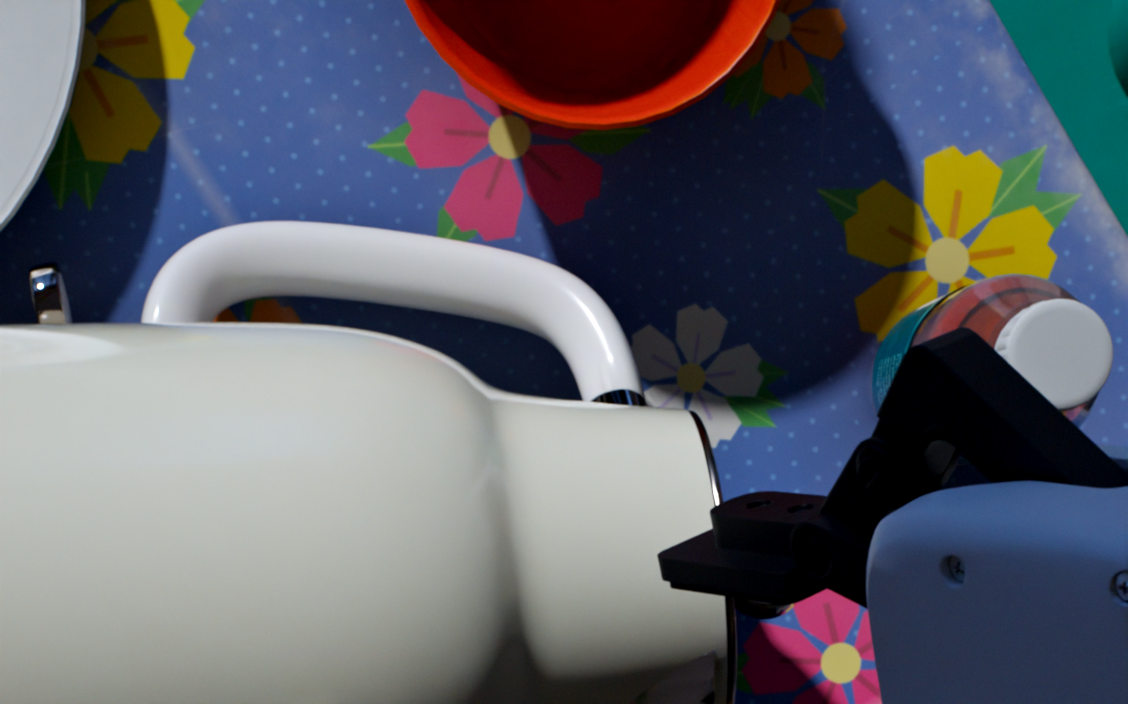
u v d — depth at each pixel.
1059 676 0.361
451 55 0.628
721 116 0.687
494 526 0.559
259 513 0.536
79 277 0.674
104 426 0.540
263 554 0.534
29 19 0.652
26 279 0.673
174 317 0.640
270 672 0.535
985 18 0.692
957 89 0.693
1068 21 1.431
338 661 0.539
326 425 0.550
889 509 0.406
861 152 0.692
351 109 0.677
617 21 0.675
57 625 0.524
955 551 0.370
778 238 0.692
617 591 0.574
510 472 0.571
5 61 0.655
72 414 0.541
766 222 0.691
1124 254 0.702
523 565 0.564
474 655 0.553
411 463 0.552
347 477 0.544
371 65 0.677
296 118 0.676
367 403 0.558
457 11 0.659
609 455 0.585
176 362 0.559
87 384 0.549
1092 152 1.439
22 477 0.530
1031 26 1.429
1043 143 0.697
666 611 0.579
